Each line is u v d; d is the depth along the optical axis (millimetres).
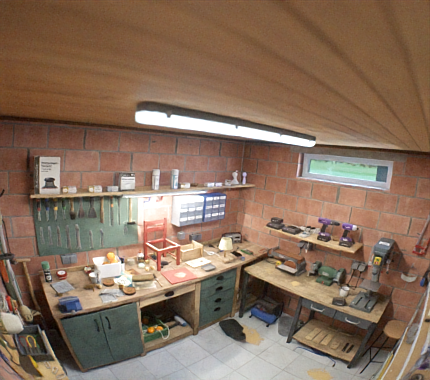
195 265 2319
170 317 2288
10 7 149
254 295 3072
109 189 1840
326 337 2048
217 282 2330
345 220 2327
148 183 2325
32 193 1426
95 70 439
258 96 627
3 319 564
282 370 1700
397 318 1827
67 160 1748
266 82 488
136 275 1824
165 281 1955
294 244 2711
